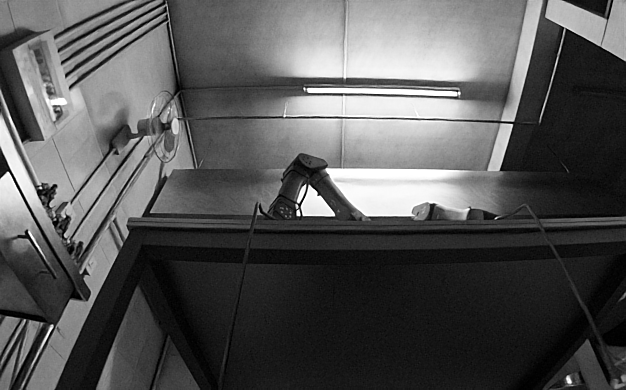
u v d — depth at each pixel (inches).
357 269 31.62
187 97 116.84
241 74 112.33
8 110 45.35
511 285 33.20
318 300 34.33
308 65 110.55
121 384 75.09
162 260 31.55
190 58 108.98
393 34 104.22
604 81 108.65
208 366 43.20
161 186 104.14
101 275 71.51
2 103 39.91
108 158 73.91
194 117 109.42
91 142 68.40
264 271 31.97
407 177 103.46
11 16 43.45
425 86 113.23
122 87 79.96
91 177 67.84
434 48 106.23
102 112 72.26
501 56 106.48
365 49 107.23
